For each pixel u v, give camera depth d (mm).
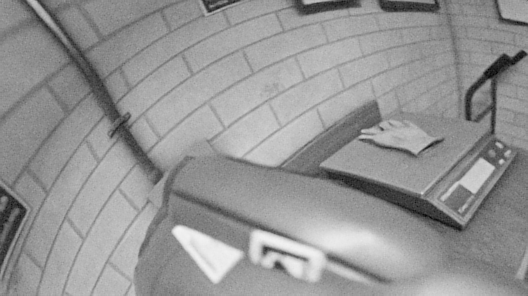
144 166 238
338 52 411
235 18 169
